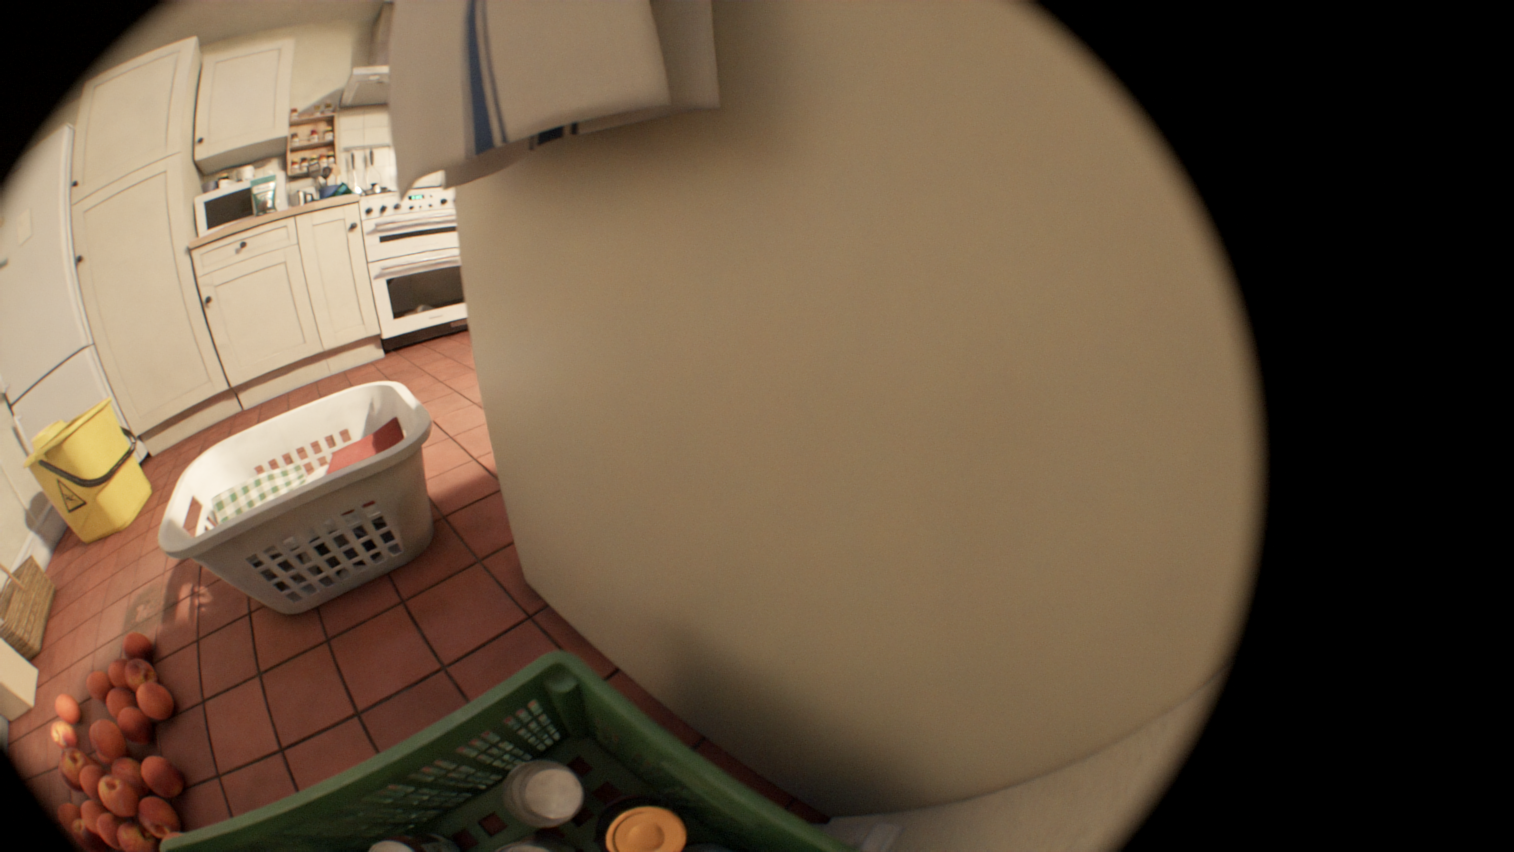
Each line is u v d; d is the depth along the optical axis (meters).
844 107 0.058
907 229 0.071
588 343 0.209
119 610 0.341
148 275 0.605
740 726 0.281
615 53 0.050
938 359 0.084
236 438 0.502
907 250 0.075
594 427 0.243
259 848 0.076
